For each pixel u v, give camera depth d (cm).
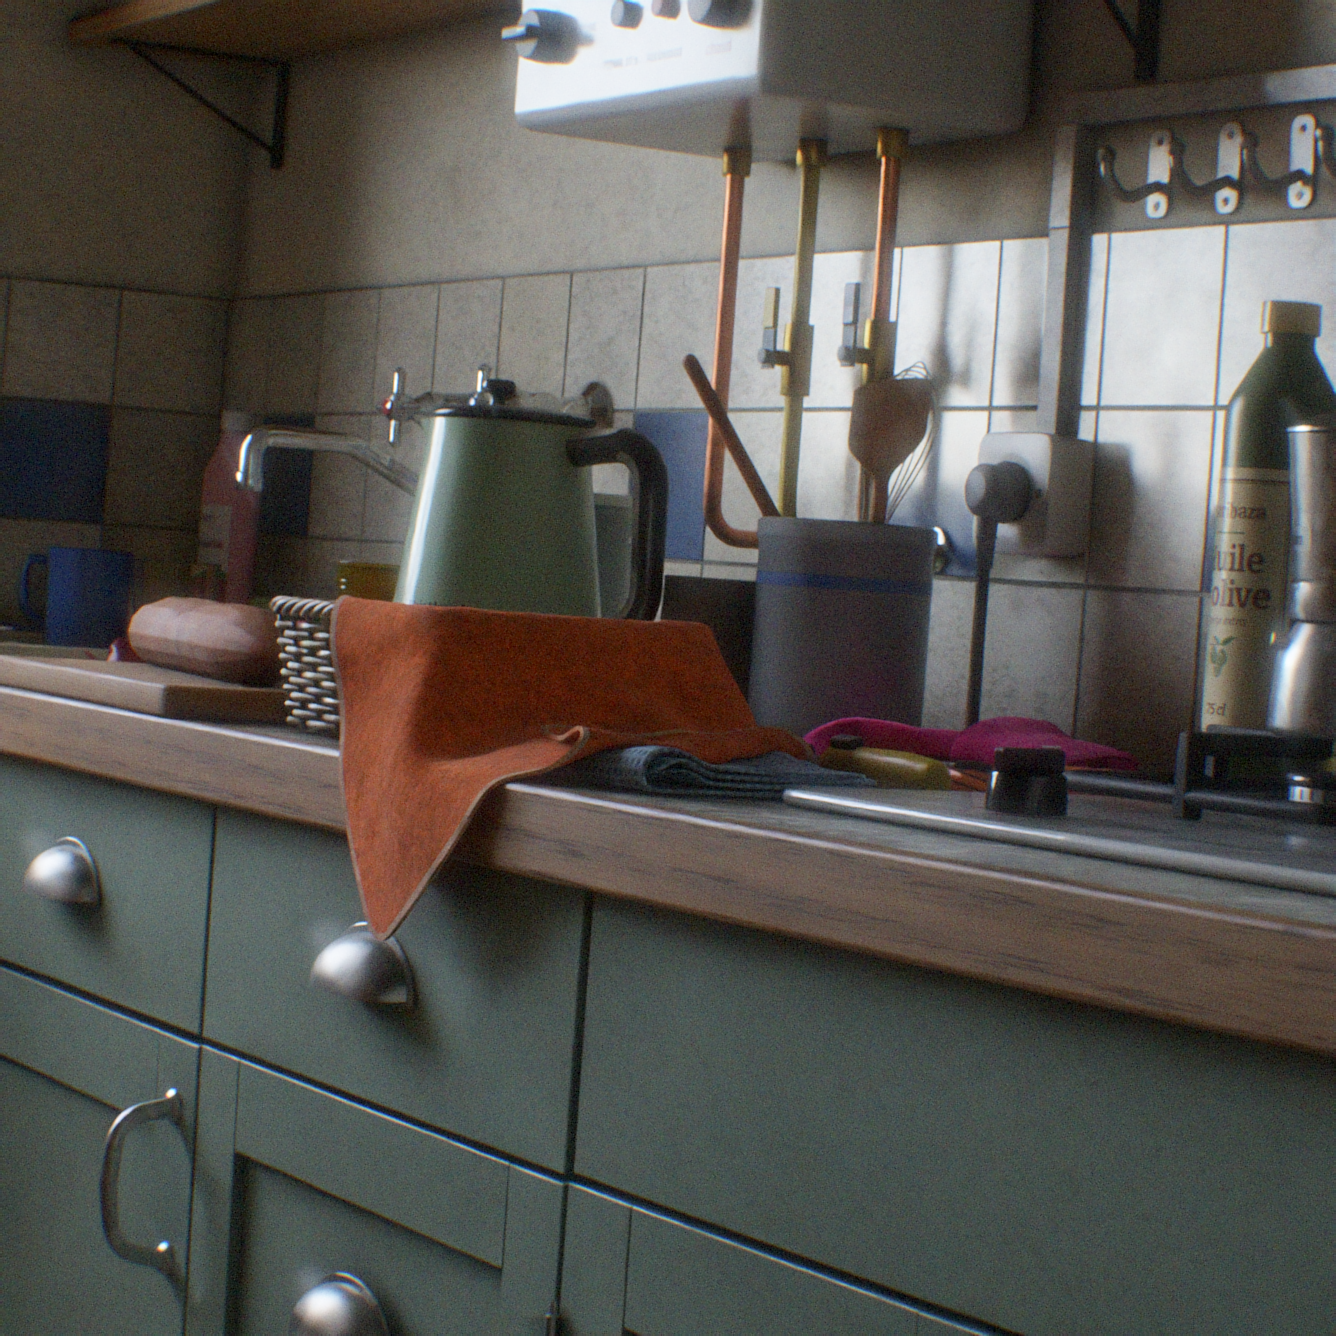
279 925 193.2
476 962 173.1
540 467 232.5
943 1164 138.8
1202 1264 124.6
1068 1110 132.0
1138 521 220.0
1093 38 227.5
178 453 342.4
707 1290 153.1
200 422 343.5
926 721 238.7
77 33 330.8
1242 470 186.4
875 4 224.7
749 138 245.2
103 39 328.7
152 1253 203.8
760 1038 150.9
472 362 299.1
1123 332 222.2
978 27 229.1
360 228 321.5
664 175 274.5
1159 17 221.6
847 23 223.6
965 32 228.6
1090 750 206.8
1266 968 119.5
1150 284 220.1
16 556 334.0
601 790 166.8
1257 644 185.6
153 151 339.9
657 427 271.8
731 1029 152.9
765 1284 149.1
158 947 207.9
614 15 236.0
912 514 241.5
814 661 220.3
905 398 216.0
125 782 213.6
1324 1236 119.1
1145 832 149.9
